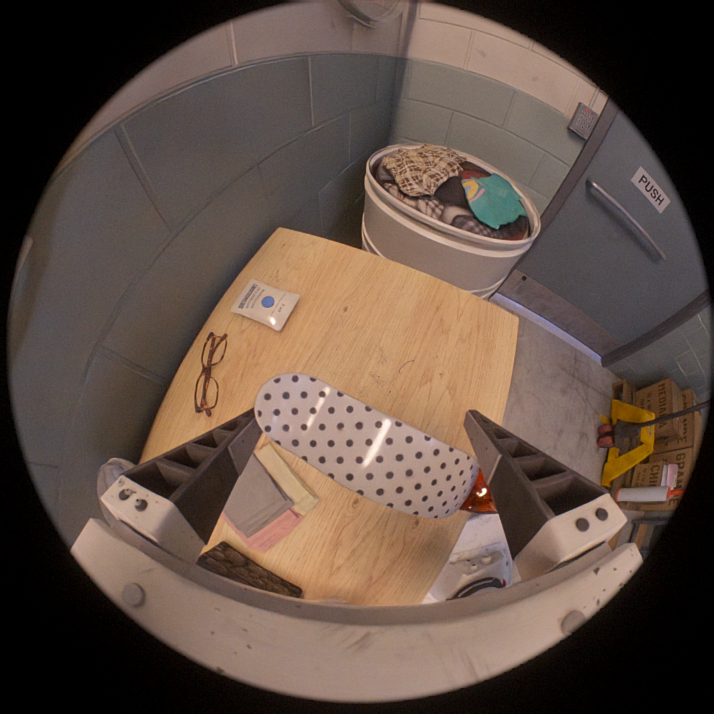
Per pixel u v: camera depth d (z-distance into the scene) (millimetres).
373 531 286
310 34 174
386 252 696
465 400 362
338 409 91
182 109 144
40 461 85
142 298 256
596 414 1180
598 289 951
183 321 362
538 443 1123
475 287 677
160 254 259
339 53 271
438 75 467
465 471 89
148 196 189
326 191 637
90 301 167
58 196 65
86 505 159
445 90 520
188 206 264
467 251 531
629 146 260
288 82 252
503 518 57
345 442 86
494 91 435
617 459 901
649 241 467
